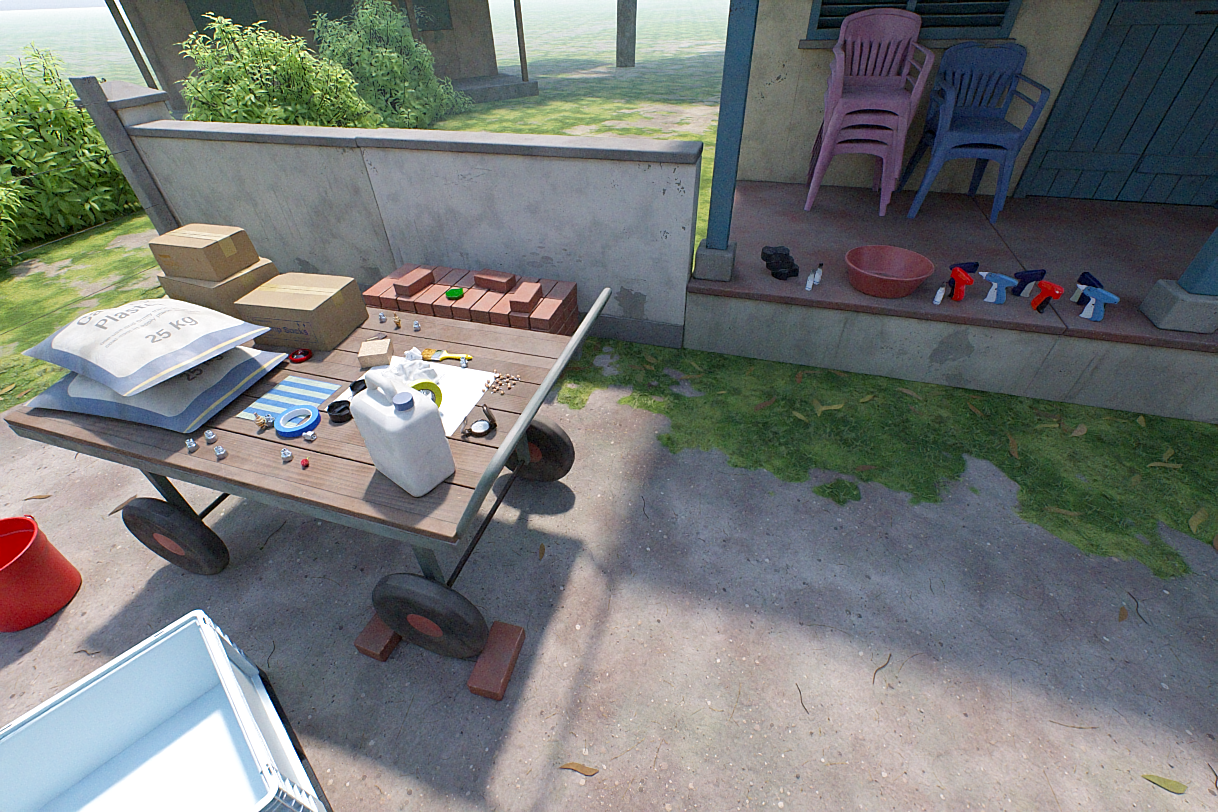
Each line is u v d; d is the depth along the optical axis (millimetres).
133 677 1324
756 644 1669
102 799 1304
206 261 1689
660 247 2681
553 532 2034
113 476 2340
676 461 2317
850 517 2051
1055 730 1457
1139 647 1629
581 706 1540
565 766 1419
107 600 1856
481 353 1710
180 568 1952
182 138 3173
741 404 2616
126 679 1313
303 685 1604
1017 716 1487
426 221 3013
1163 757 1401
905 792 1356
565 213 2723
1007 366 2530
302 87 6524
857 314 2595
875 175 3790
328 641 1716
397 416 1105
